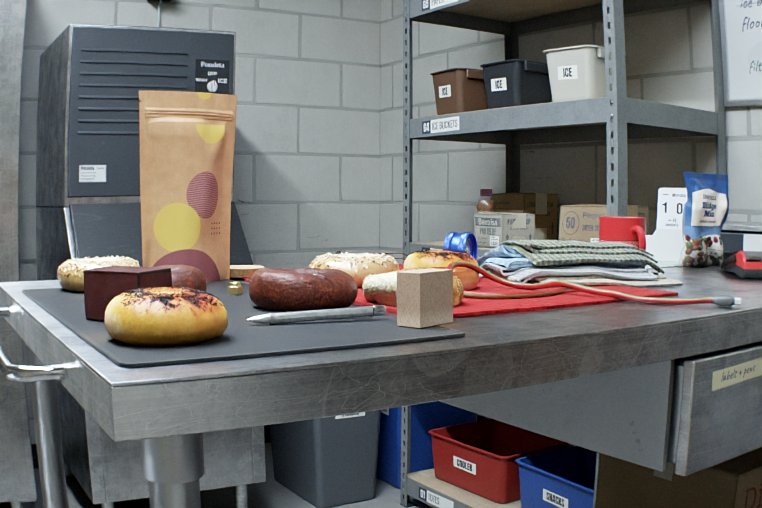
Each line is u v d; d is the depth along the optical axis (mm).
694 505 1419
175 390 573
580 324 824
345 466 2783
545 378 751
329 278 900
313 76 3539
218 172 1209
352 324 806
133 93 2488
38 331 824
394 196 3650
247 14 3359
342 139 3633
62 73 2439
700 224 1495
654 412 913
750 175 2129
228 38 2636
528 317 876
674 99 2344
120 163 2485
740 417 924
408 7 2656
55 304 926
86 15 3008
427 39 3393
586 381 1007
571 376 769
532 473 2359
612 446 969
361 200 3701
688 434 870
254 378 604
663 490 1489
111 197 2488
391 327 788
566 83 2136
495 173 3074
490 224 2429
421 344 716
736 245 1769
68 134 2395
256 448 2564
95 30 2404
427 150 3430
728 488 1351
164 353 643
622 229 1353
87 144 2425
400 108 3588
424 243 2668
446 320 807
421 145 3464
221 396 592
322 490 2748
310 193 3573
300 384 624
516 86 2358
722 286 1175
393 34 3605
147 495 2385
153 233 1158
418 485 2717
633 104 1966
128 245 2395
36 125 2947
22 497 2232
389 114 3659
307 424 2758
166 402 570
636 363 816
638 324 818
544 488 2315
